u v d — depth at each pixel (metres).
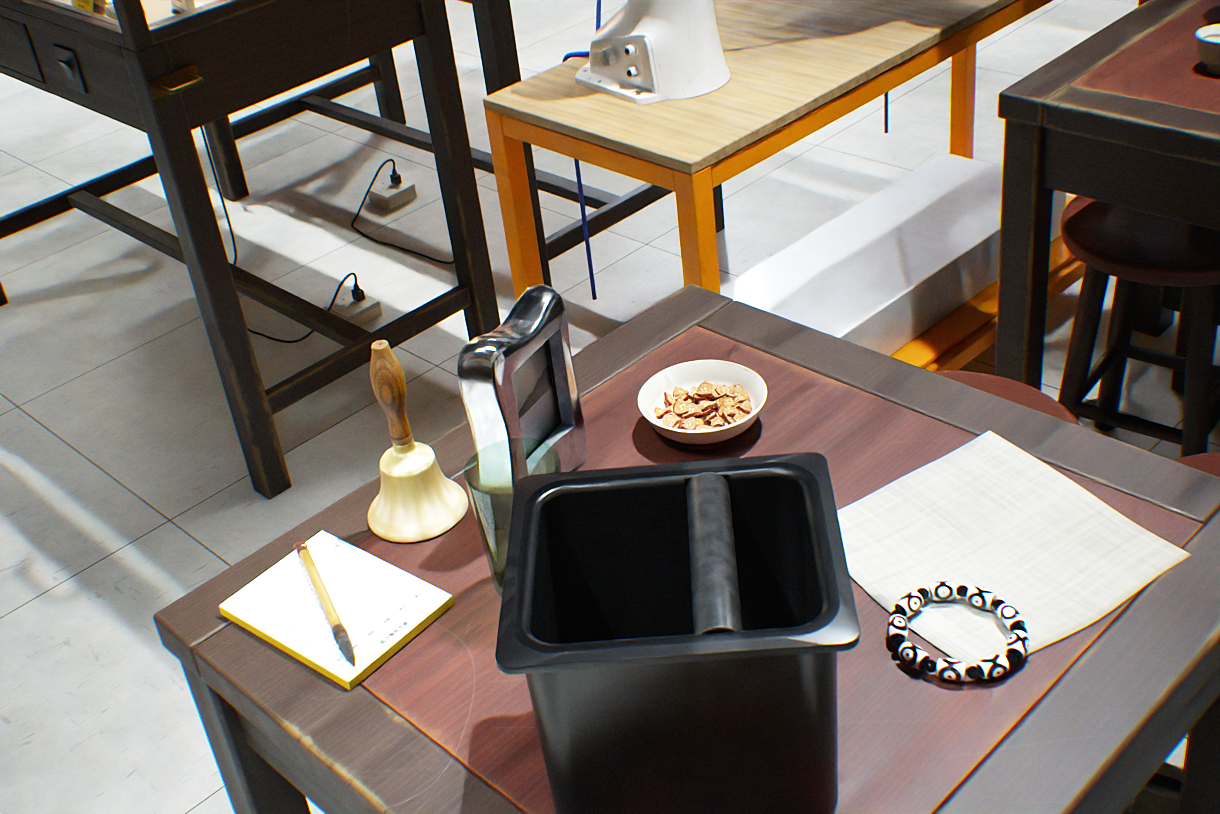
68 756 2.015
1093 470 1.105
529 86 2.029
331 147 3.807
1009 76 3.660
